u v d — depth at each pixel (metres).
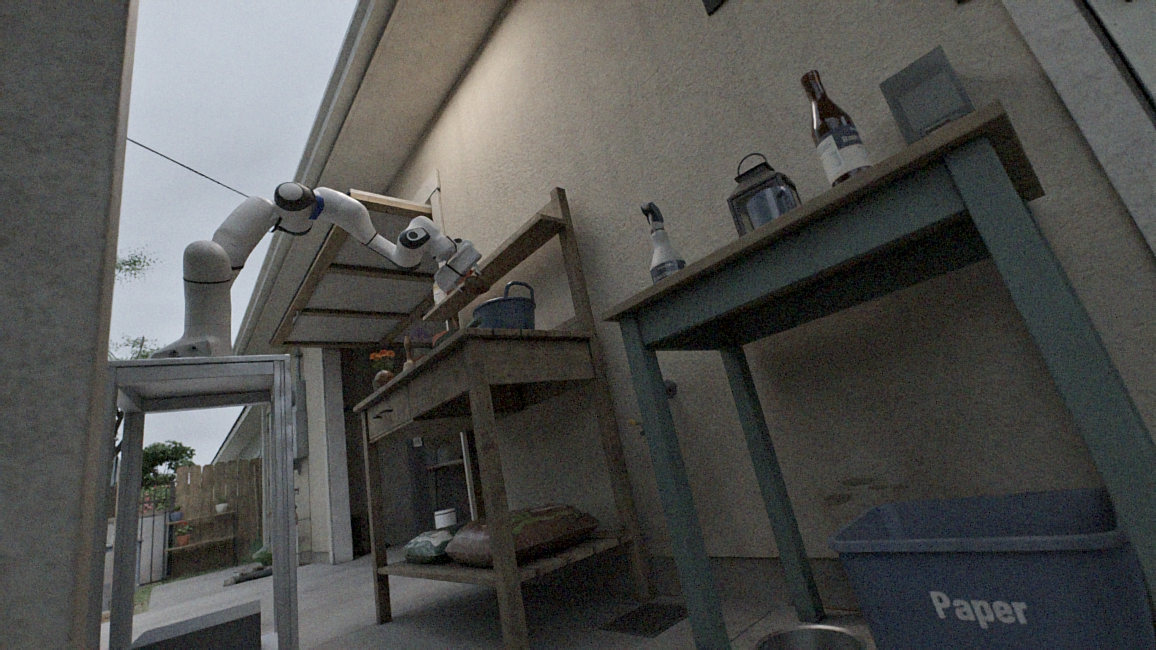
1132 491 0.471
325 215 1.633
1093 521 0.725
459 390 1.395
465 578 1.317
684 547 0.873
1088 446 0.497
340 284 3.582
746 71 1.317
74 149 0.469
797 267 0.746
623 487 1.510
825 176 1.146
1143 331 0.760
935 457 0.960
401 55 2.462
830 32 1.150
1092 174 0.811
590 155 1.801
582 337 1.609
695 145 1.438
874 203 0.667
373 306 4.104
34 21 0.482
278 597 1.102
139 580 6.241
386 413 1.847
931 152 0.595
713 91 1.397
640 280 1.585
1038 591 0.577
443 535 1.693
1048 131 0.855
